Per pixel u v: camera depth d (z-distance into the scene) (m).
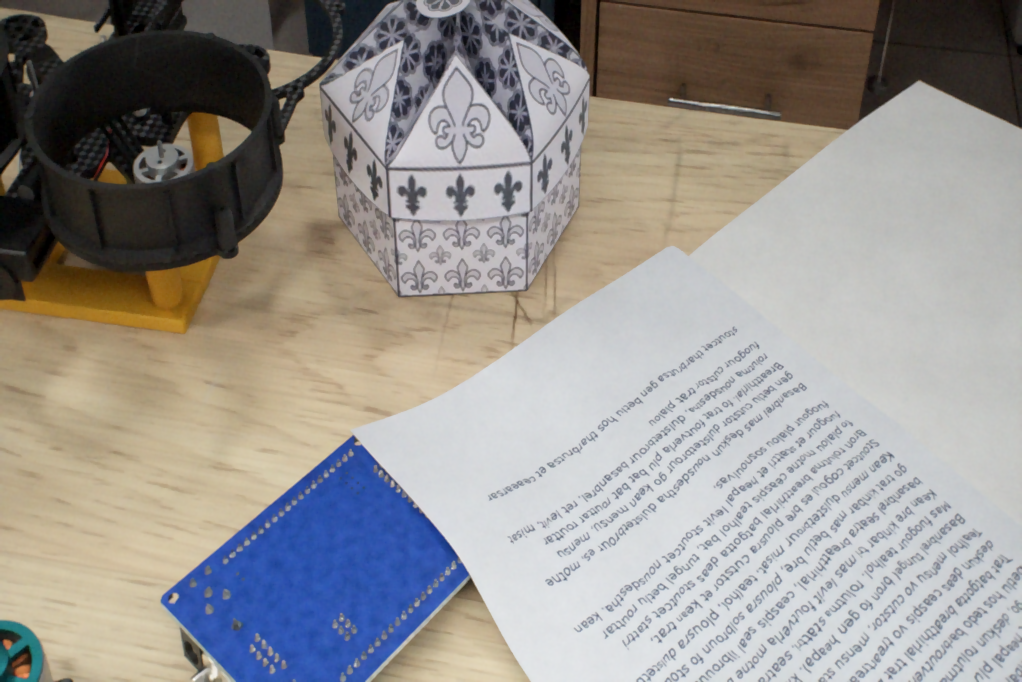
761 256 0.464
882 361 0.428
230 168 0.368
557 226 0.466
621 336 0.433
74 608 0.361
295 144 0.508
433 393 0.418
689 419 0.407
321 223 0.476
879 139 0.514
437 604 0.348
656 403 0.412
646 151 0.509
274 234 0.471
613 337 0.432
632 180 0.496
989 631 0.355
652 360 0.425
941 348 0.433
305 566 0.355
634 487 0.390
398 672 0.347
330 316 0.442
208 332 0.435
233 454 0.399
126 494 0.388
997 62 2.236
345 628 0.341
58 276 0.445
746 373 0.423
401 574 0.354
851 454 0.396
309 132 0.514
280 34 2.271
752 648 0.352
